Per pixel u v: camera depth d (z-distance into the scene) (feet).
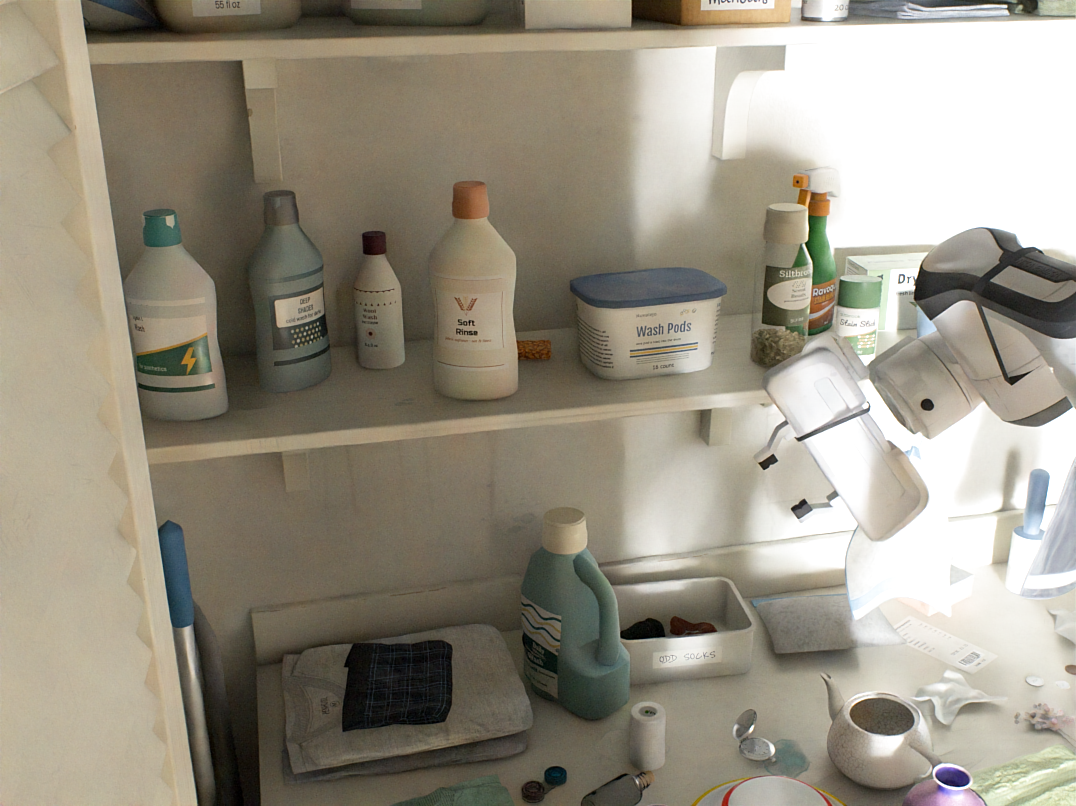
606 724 5.341
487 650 5.638
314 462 5.526
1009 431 6.437
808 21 4.549
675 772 5.038
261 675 5.697
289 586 5.723
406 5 4.334
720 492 6.127
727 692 5.561
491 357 4.653
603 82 5.218
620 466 5.929
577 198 5.379
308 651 5.653
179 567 4.450
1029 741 5.222
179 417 4.517
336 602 5.745
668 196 5.481
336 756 4.927
